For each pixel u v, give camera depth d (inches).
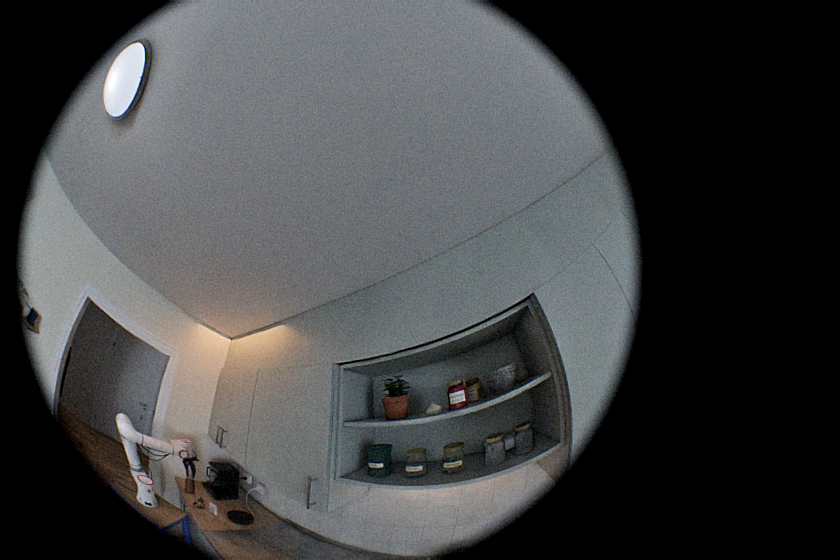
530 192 14.84
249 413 30.26
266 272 32.27
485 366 19.63
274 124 14.65
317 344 32.87
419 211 21.68
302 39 7.02
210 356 51.32
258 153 17.09
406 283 28.05
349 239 26.03
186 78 7.68
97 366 31.01
